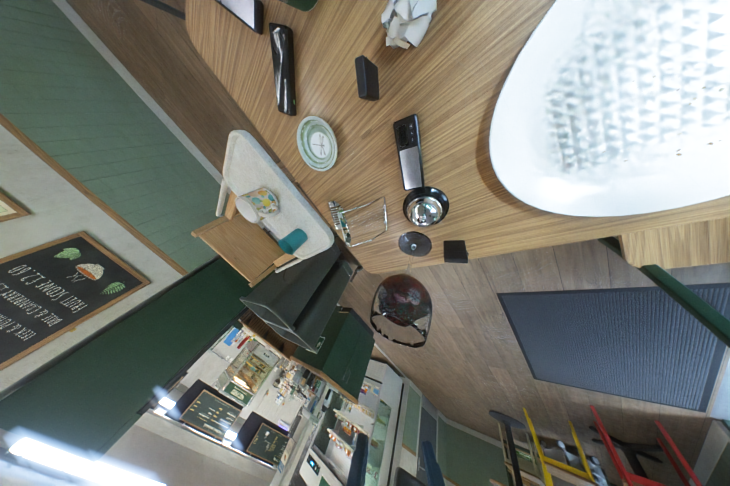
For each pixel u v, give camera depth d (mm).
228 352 4653
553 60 152
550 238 245
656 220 187
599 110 158
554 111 171
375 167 298
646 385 1091
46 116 1110
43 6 1230
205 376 4188
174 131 1645
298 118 306
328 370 1829
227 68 308
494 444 3164
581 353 1169
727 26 112
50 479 1226
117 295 1114
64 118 1166
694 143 145
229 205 674
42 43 1181
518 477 1987
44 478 1209
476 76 185
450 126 220
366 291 1971
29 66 1111
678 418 1137
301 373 1978
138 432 2133
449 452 3403
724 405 940
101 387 1043
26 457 1219
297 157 360
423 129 235
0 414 810
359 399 3401
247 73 298
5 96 1012
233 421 2911
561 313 1057
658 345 912
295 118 309
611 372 1153
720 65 121
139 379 1157
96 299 1050
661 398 1098
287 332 1369
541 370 1457
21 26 1129
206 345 1465
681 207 174
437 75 198
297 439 1644
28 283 902
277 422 4968
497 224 266
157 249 1324
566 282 939
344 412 3346
